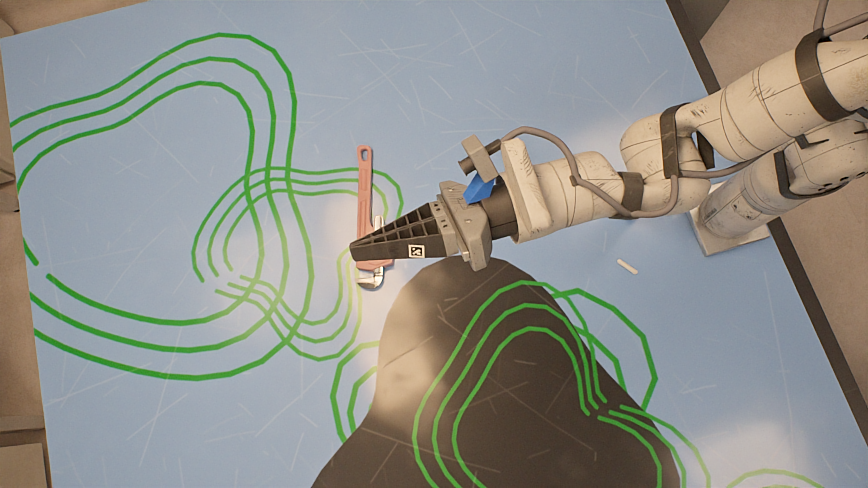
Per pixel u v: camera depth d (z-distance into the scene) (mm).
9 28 2051
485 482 951
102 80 1142
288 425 977
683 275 1032
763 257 1038
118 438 976
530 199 520
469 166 557
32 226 1070
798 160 761
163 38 1164
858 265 1873
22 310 1871
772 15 2104
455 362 1000
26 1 2086
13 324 1860
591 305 1021
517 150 532
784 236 1051
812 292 1025
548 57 1143
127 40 1164
